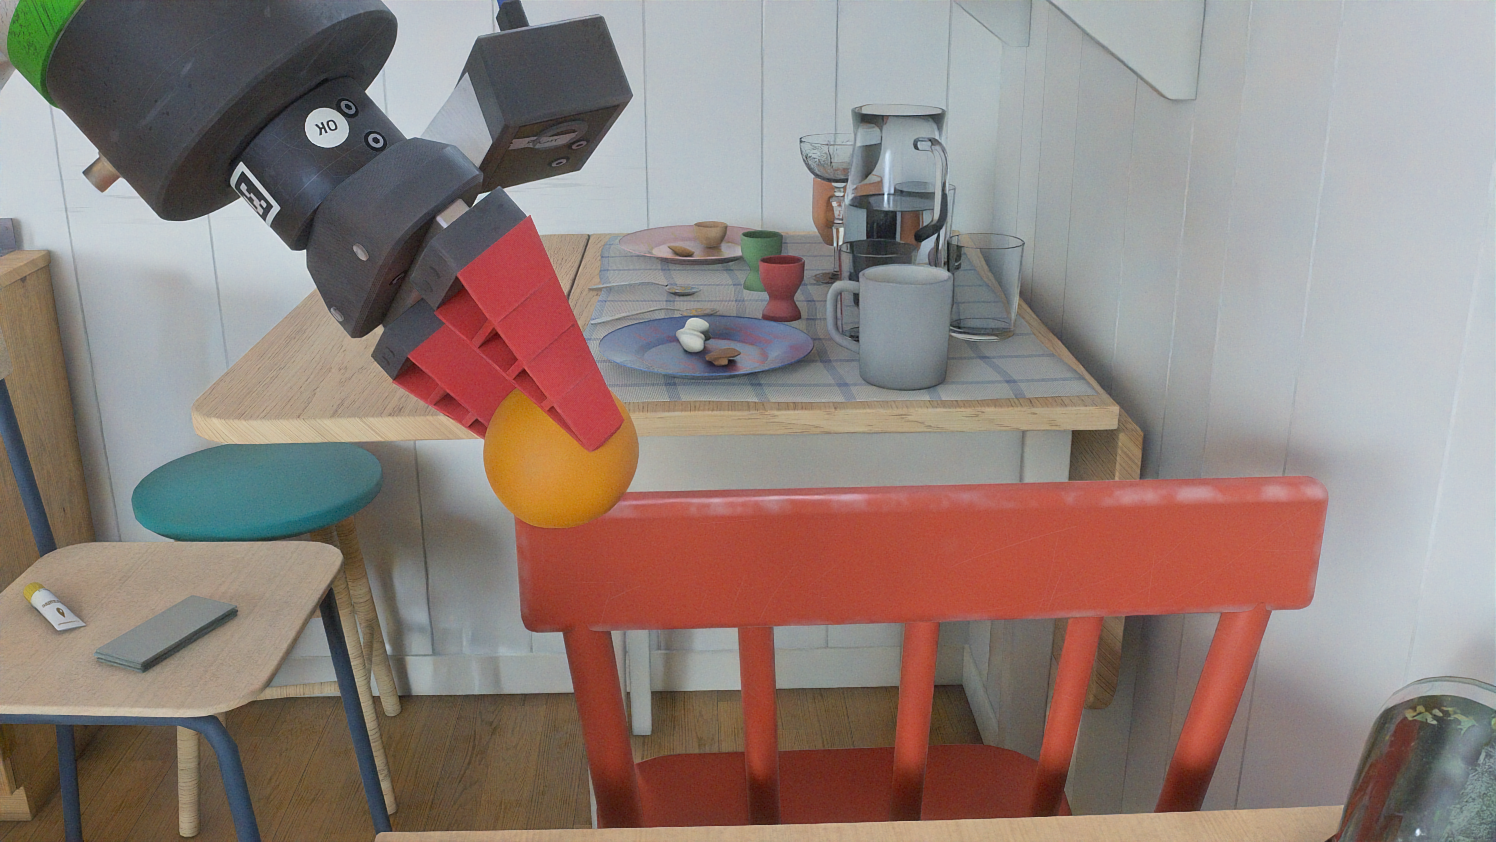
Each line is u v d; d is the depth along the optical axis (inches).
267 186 16.59
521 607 26.16
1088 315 57.48
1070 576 26.39
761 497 25.74
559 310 16.15
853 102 73.43
